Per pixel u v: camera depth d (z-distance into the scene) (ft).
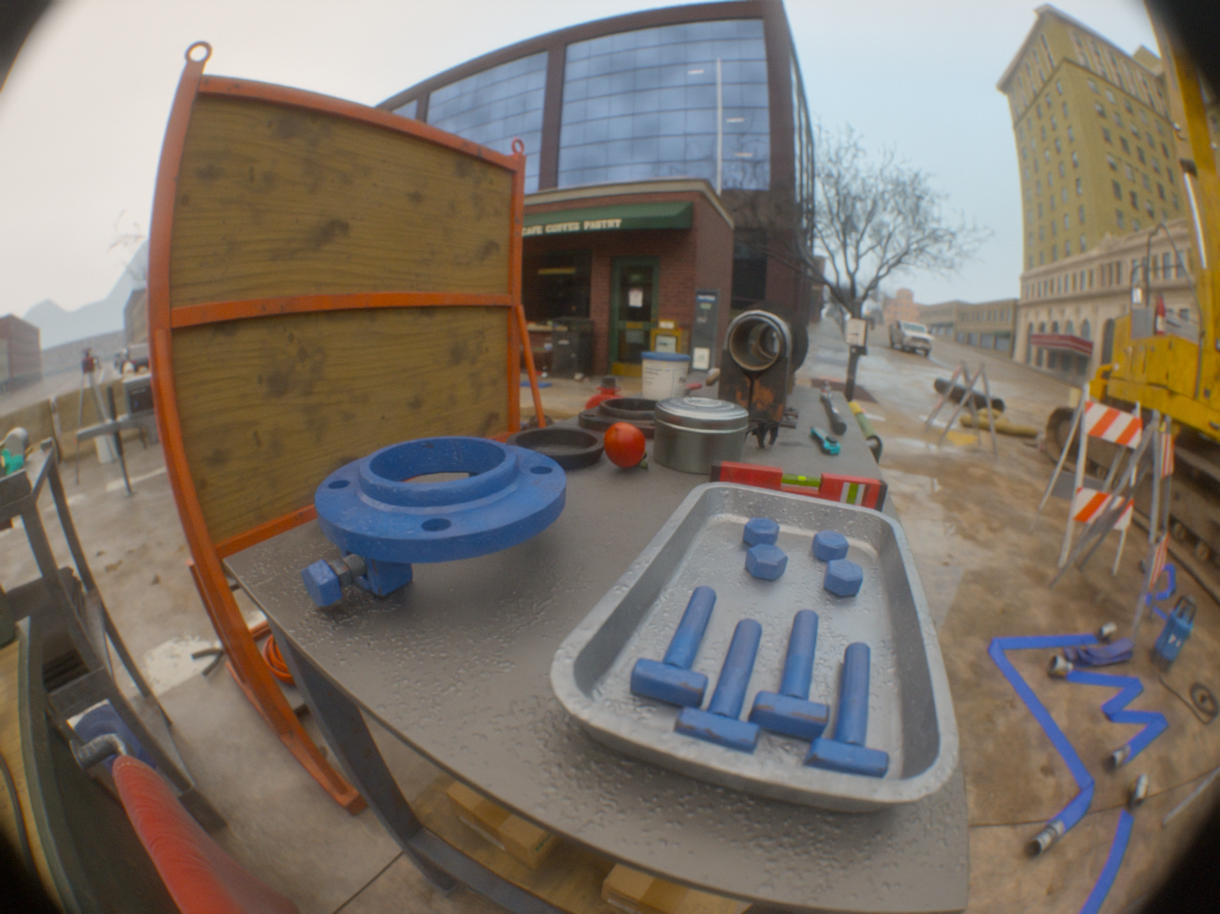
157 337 1.624
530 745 0.640
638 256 23.013
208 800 1.792
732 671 0.732
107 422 5.940
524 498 1.137
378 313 3.340
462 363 4.413
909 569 0.937
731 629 0.936
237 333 2.242
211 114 1.465
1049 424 13.054
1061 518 7.278
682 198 20.747
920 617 0.749
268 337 2.476
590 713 0.581
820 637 0.885
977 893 1.139
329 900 1.470
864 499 1.593
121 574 4.070
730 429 1.925
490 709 0.711
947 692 0.535
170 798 0.407
